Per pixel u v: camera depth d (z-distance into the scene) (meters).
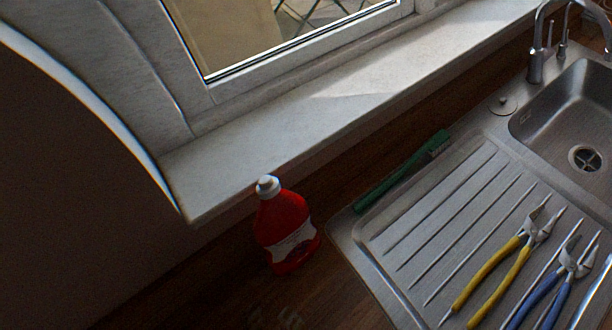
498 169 0.906
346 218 0.787
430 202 0.833
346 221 0.782
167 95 0.687
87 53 0.605
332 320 0.652
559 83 1.195
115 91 0.641
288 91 0.858
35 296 0.578
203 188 0.663
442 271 0.720
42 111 0.490
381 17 1.002
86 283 0.603
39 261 0.561
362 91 0.864
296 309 0.665
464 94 1.081
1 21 0.552
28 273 0.561
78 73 0.610
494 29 1.082
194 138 0.747
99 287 0.615
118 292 0.634
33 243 0.548
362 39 0.976
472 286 0.687
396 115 0.929
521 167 0.913
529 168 0.909
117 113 0.655
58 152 0.514
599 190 1.048
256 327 0.651
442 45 1.012
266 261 0.722
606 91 1.256
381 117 0.893
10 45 0.465
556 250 0.760
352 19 0.958
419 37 1.038
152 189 0.592
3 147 0.491
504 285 0.689
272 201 0.623
